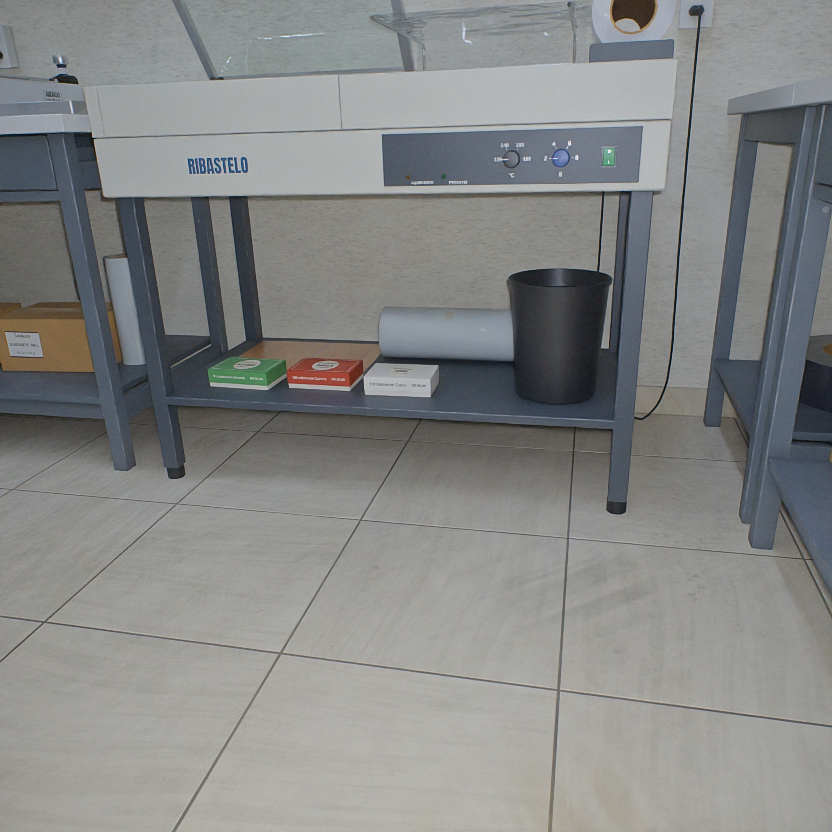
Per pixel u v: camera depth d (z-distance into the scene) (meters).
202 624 1.260
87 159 1.720
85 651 1.201
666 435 1.984
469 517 1.587
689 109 1.838
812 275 1.233
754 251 1.925
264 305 2.295
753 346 2.014
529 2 1.829
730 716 1.029
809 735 0.993
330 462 1.880
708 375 2.070
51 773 0.969
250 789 0.936
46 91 1.826
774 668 1.118
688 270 1.979
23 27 2.139
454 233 2.081
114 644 1.216
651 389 2.111
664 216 1.942
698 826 0.868
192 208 2.164
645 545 1.462
